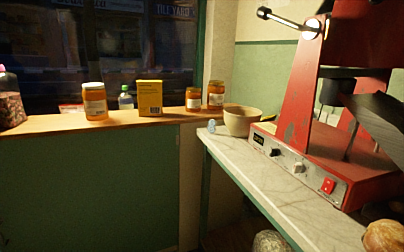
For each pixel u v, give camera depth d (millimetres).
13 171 758
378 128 436
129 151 898
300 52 522
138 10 10873
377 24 427
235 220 1311
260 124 740
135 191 974
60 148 790
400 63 455
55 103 3912
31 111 3626
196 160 1045
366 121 456
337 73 524
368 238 372
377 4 418
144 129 890
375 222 390
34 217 840
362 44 445
